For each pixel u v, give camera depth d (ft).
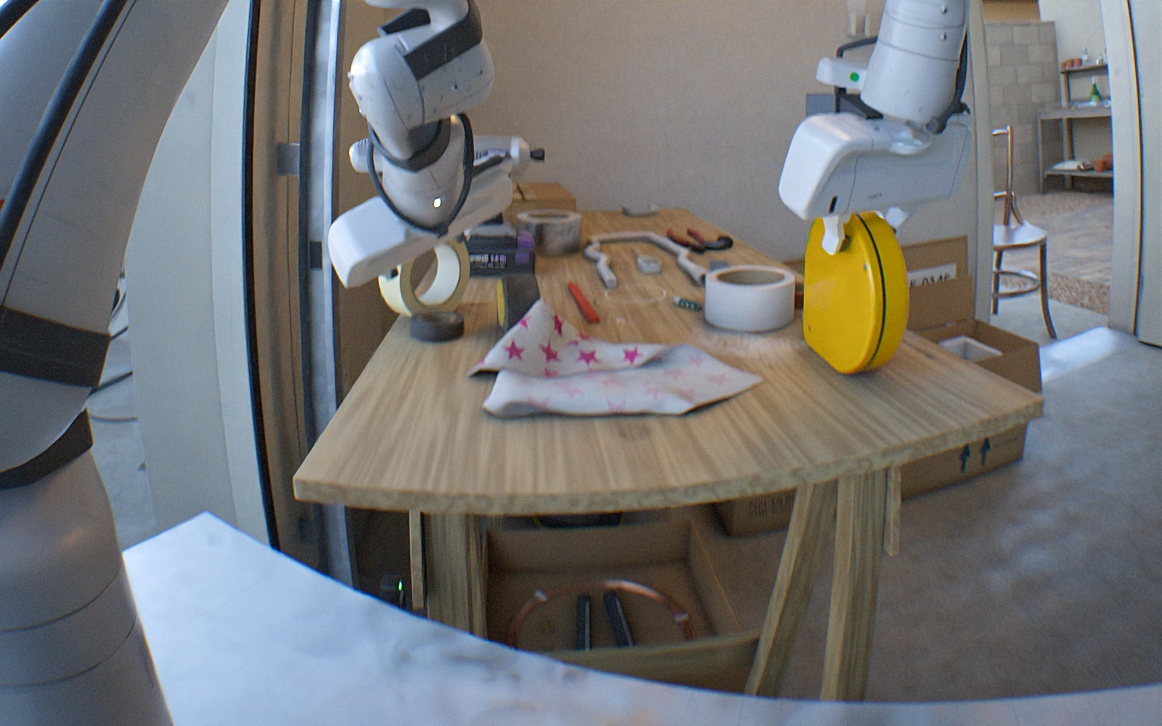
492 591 2.991
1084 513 2.652
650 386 1.470
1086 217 11.920
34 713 0.281
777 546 3.319
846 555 1.362
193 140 2.568
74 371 0.461
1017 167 16.538
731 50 5.504
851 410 1.286
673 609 2.749
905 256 5.114
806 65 5.510
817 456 1.094
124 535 2.857
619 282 2.745
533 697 0.740
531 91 5.353
